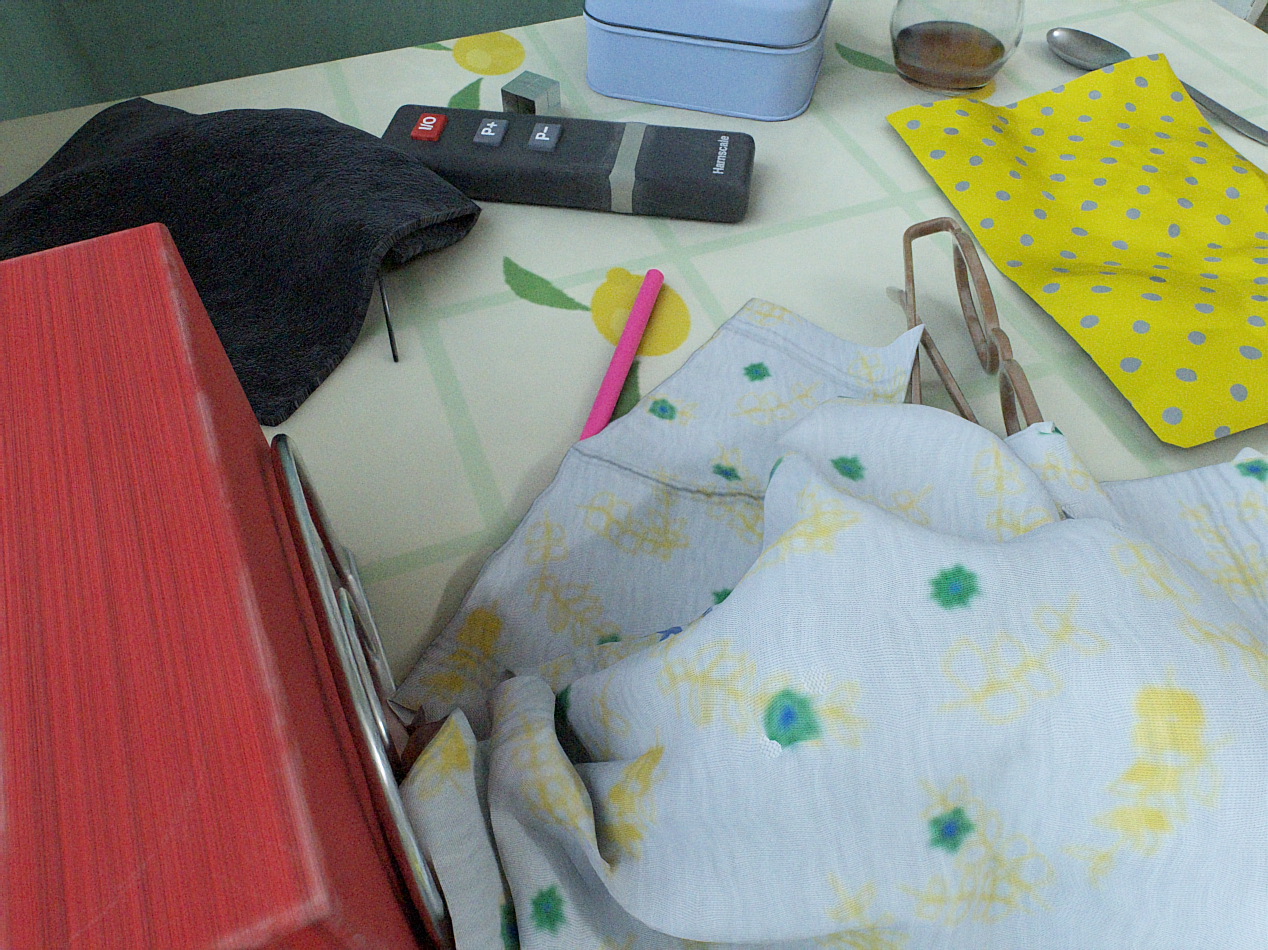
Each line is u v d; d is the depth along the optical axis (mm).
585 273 379
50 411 159
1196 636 169
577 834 182
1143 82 448
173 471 150
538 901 180
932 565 176
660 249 388
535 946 177
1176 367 321
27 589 137
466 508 305
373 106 458
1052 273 367
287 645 147
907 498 260
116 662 129
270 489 208
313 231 357
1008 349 302
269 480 213
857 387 333
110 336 170
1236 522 289
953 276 376
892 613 168
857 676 161
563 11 1213
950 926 172
